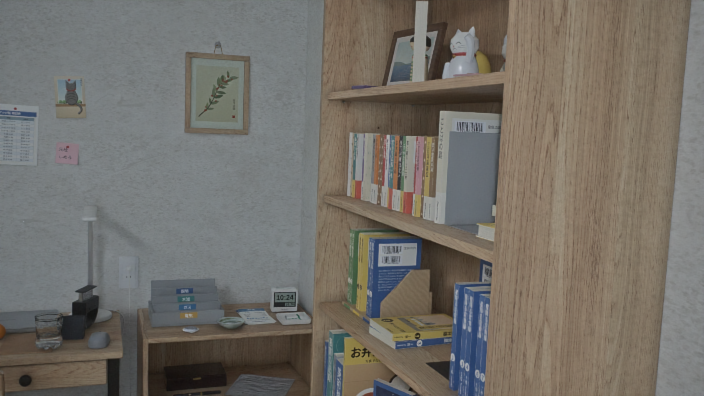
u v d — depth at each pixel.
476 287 1.084
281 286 2.785
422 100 1.453
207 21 2.570
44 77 2.406
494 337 0.898
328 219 1.635
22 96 2.389
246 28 2.621
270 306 2.637
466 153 1.163
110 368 2.115
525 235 0.896
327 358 1.640
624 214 0.947
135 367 2.626
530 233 0.899
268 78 2.671
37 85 2.401
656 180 0.959
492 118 1.196
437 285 1.633
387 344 1.344
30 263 2.459
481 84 0.952
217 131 2.608
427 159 1.237
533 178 0.890
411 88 1.167
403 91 1.197
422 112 1.686
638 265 0.965
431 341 1.348
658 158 0.956
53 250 2.480
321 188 1.620
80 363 2.076
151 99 2.534
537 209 0.898
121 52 2.481
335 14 1.584
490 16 1.414
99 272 2.542
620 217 0.945
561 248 0.918
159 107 2.547
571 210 0.916
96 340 2.114
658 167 0.957
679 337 0.963
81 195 2.491
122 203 2.542
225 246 2.690
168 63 2.540
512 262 0.894
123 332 2.596
